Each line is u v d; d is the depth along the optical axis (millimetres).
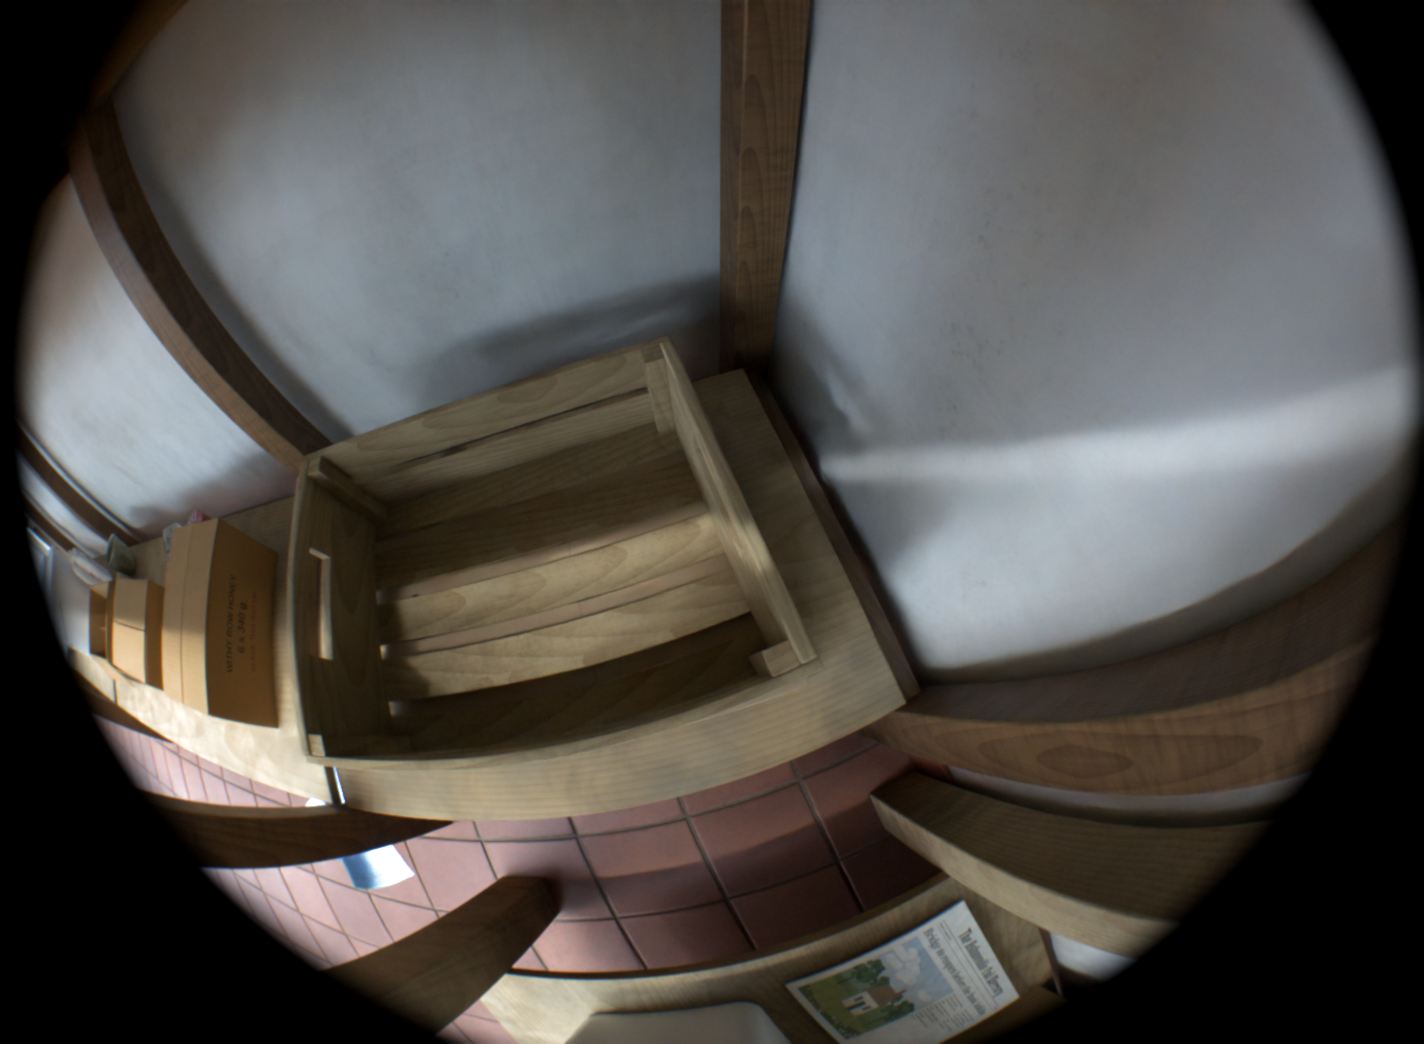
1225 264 73
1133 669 109
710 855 320
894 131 234
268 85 149
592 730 237
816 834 336
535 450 408
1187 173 77
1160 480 120
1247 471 73
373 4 160
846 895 263
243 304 269
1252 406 71
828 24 241
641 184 400
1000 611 243
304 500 254
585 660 302
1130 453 137
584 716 271
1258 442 68
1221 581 81
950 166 203
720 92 325
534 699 276
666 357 352
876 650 342
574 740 182
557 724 264
